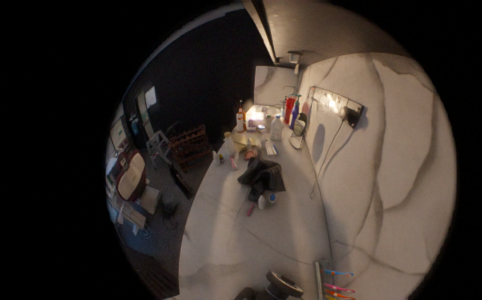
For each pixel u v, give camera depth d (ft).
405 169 0.370
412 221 0.251
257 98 4.308
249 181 1.527
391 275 0.206
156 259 1.341
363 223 0.707
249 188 1.545
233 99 4.227
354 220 0.831
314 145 2.048
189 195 3.981
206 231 1.020
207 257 0.814
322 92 1.538
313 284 0.777
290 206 1.450
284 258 0.991
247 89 3.928
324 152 1.620
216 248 0.921
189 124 5.113
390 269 0.250
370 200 0.683
